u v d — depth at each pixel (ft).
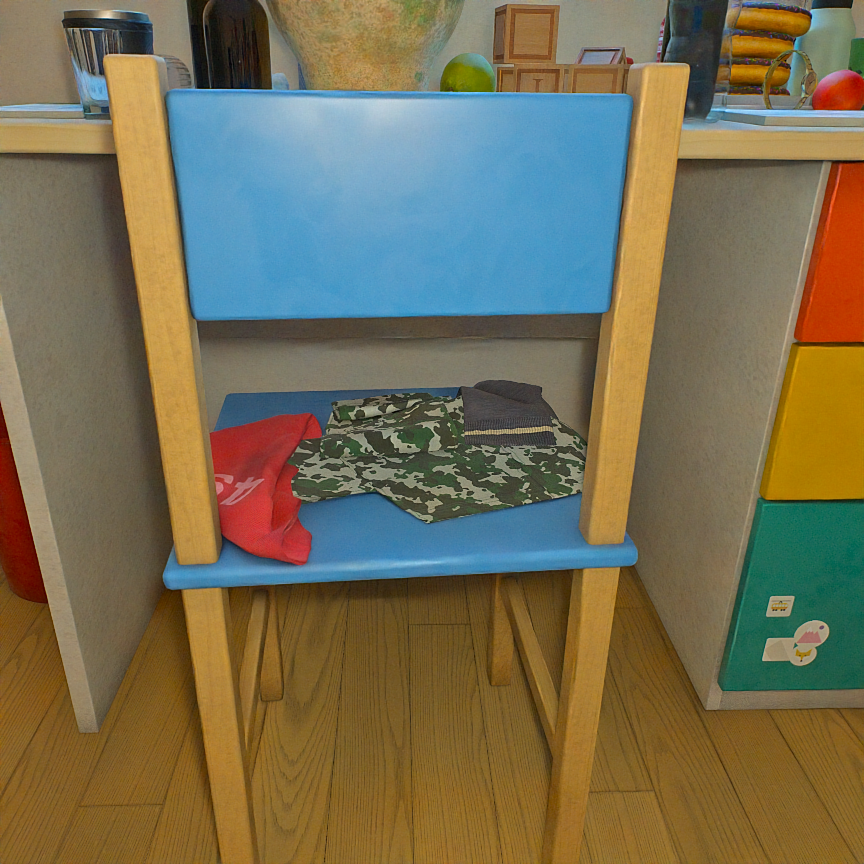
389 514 2.069
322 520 2.037
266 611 3.011
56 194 2.811
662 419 3.754
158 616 3.883
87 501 3.080
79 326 3.009
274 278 1.601
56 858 2.673
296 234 1.568
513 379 5.118
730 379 2.985
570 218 1.613
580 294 1.684
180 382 1.653
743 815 2.861
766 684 3.111
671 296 3.624
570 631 2.126
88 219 3.101
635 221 1.610
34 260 2.638
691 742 3.176
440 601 4.021
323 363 5.025
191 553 1.833
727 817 2.852
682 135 2.127
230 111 1.461
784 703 3.334
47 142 2.080
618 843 2.750
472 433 2.497
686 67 1.496
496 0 4.187
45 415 2.716
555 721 2.478
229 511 1.959
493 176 1.561
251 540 1.866
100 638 3.208
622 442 1.828
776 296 2.620
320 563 1.861
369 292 1.634
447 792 2.939
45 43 4.200
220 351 4.968
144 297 1.570
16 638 3.719
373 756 3.092
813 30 3.353
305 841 2.743
